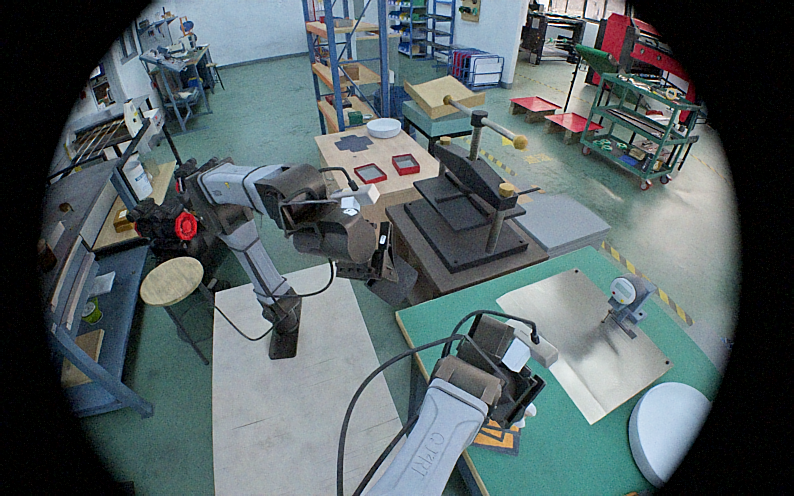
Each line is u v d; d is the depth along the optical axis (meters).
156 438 1.286
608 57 3.029
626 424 0.573
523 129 3.736
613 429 0.569
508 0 4.307
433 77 5.621
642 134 2.514
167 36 5.086
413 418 0.347
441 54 6.525
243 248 0.603
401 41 8.041
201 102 5.140
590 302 0.785
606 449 0.543
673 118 2.189
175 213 1.455
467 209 1.107
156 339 1.681
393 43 4.176
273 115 4.319
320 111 3.022
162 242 1.612
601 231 1.507
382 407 0.669
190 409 1.397
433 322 0.775
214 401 0.678
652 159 2.497
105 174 1.475
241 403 0.676
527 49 6.939
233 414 0.657
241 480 0.561
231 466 0.579
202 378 1.515
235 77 6.422
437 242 1.175
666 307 1.749
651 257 2.070
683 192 2.718
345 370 0.734
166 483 1.147
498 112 4.182
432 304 0.816
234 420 0.648
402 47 7.270
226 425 0.639
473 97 2.030
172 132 4.122
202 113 4.548
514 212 1.089
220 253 1.816
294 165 0.418
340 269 0.533
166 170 2.816
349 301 0.883
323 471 0.577
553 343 0.704
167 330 1.727
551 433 0.576
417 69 6.131
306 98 4.850
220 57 7.080
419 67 6.270
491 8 4.701
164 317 1.795
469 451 0.562
